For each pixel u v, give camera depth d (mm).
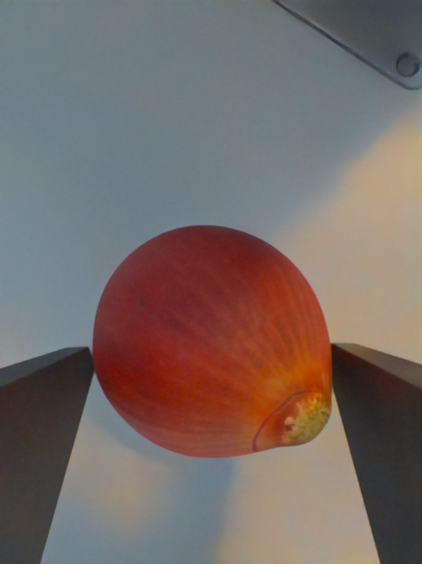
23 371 80
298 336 92
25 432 75
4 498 68
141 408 93
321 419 88
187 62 159
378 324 159
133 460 162
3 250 162
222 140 160
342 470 160
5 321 163
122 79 160
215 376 87
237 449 95
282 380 87
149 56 160
